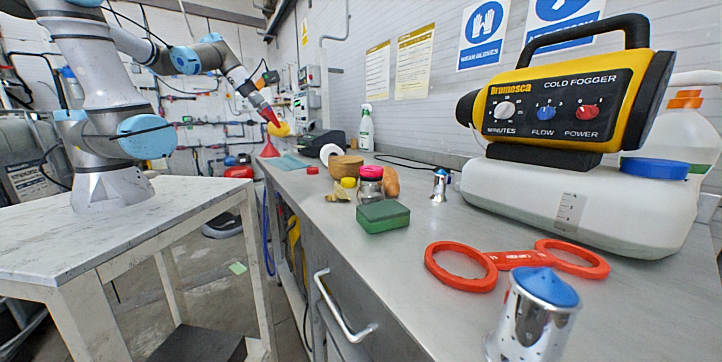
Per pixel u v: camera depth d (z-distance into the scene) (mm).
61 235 333
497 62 661
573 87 300
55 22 293
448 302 232
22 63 2127
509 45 630
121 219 384
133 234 334
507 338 163
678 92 373
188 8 2646
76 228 354
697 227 379
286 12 2118
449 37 784
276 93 3196
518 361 157
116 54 351
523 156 400
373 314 258
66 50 311
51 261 272
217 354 672
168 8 2552
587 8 491
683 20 395
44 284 251
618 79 266
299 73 1482
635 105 271
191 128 2892
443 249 321
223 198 514
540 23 563
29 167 1039
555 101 319
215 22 2866
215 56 518
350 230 382
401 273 276
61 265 264
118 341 311
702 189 403
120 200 431
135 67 2487
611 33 468
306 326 907
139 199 459
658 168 287
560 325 137
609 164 498
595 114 283
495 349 173
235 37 3022
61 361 930
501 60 653
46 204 456
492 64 674
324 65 1240
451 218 422
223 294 1275
